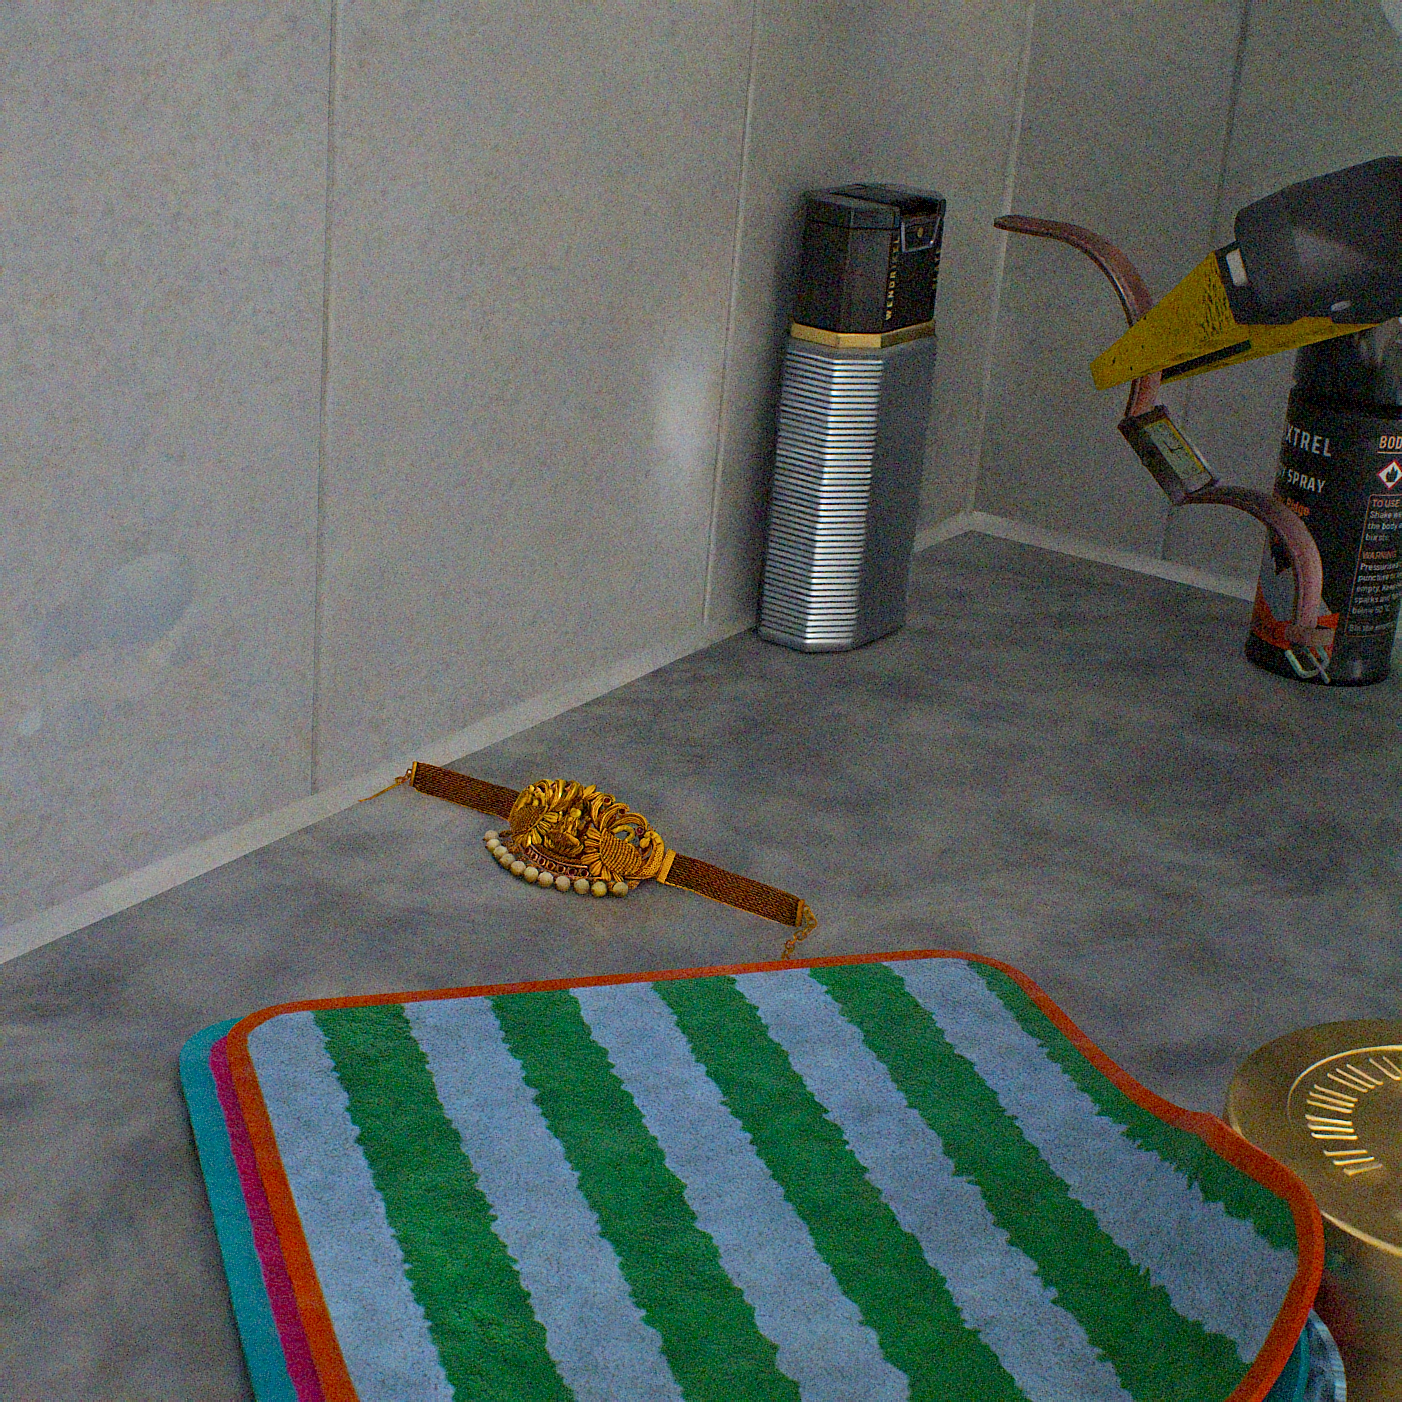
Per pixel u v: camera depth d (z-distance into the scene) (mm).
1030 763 774
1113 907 680
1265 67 896
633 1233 495
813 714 798
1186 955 655
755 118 797
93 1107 541
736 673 828
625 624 811
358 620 691
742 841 701
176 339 600
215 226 601
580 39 706
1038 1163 533
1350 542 845
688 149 768
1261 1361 445
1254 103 902
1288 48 890
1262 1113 487
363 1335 457
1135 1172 522
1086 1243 504
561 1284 477
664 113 752
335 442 662
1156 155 928
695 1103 545
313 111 620
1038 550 988
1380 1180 468
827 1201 512
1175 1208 486
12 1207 502
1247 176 911
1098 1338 474
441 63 657
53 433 574
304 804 691
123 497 599
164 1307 475
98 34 553
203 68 584
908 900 673
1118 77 928
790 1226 502
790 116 815
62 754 605
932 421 964
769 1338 466
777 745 771
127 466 598
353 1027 564
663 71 746
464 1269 479
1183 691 847
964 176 932
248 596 648
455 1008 576
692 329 798
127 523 603
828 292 812
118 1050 564
